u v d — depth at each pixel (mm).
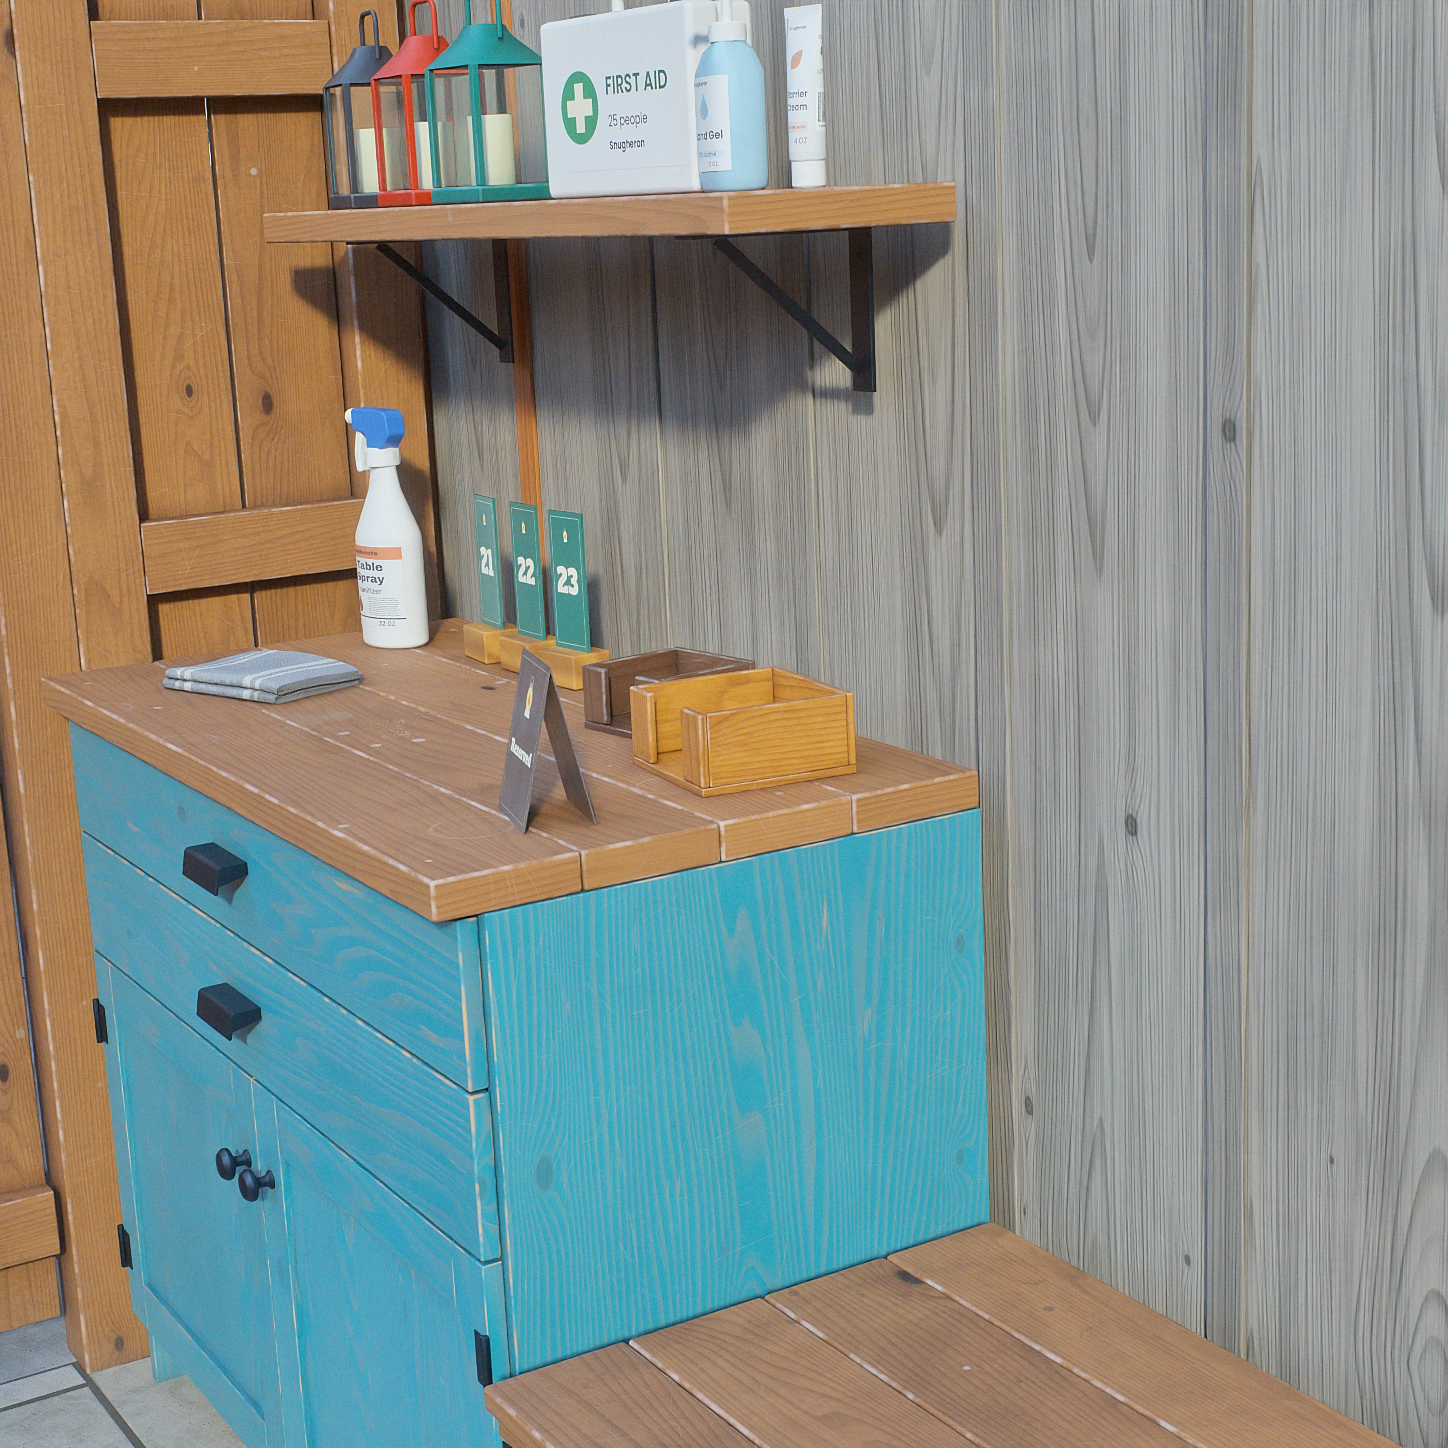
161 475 2924
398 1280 2158
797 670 2436
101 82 2767
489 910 1897
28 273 2755
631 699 2199
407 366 3022
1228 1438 1755
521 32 2748
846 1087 2115
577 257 2716
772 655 2486
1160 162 1873
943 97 2095
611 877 1951
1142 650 1981
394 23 2937
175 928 2556
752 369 2433
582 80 2300
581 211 2138
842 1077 2111
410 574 2827
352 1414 2326
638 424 2654
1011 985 2203
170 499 2935
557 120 2350
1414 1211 1811
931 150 2122
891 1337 1933
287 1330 2436
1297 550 1810
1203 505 1891
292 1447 2483
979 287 2083
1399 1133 1812
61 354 2790
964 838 2139
